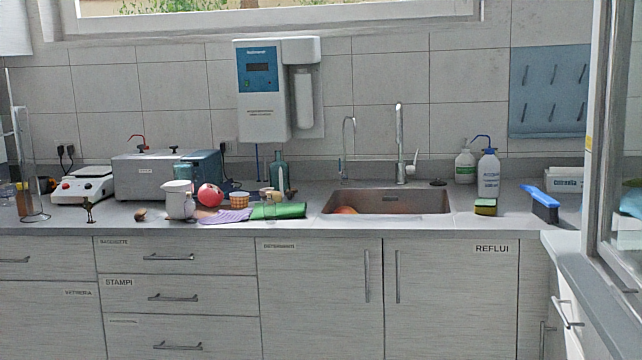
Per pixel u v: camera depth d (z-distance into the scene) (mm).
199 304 1995
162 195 2229
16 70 2631
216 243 1936
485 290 1831
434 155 2429
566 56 2260
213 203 2101
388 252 1853
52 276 2058
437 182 2332
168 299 1959
